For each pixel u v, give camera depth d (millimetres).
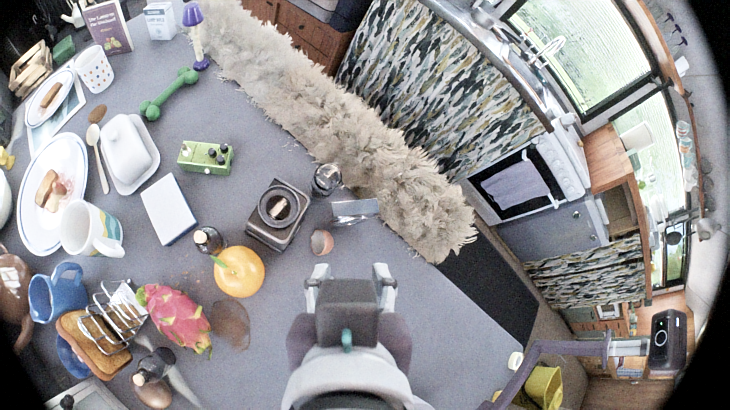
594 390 1326
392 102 1260
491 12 949
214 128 368
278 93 406
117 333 165
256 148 387
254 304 295
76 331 92
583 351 194
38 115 156
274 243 291
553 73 1002
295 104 399
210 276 284
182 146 283
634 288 733
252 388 234
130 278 221
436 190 407
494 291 1389
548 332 1501
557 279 1342
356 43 1100
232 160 362
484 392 351
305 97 395
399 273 400
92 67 211
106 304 171
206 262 289
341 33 1068
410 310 380
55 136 179
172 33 381
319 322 68
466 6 933
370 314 68
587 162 934
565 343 243
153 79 342
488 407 226
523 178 1020
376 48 1059
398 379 53
